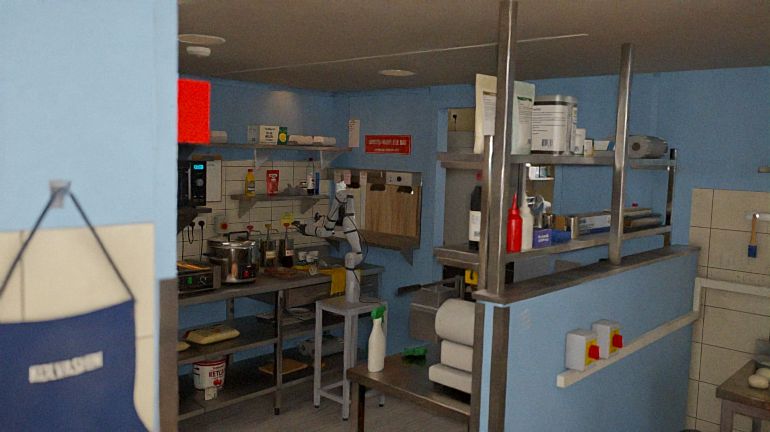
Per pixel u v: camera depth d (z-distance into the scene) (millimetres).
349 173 4878
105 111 1033
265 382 4227
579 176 3744
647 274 2822
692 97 3305
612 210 2650
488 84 2248
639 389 2865
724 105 3204
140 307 1105
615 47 2693
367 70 3714
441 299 2423
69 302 1017
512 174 6248
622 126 2607
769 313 3107
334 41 2762
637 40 2519
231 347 3911
